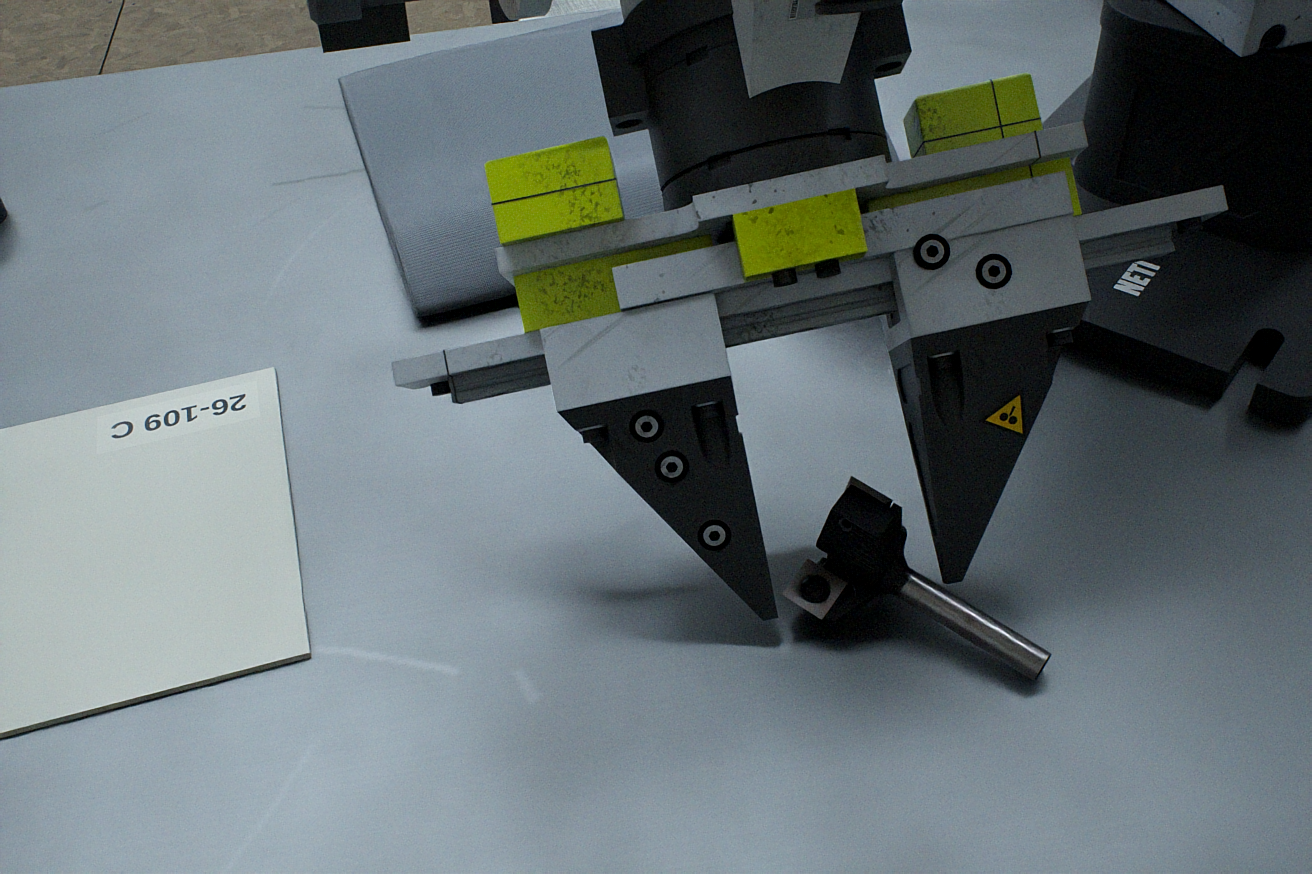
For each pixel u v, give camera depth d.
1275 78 0.380
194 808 0.310
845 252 0.293
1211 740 0.304
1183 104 0.404
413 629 0.344
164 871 0.298
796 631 0.335
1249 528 0.348
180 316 0.448
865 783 0.302
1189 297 0.401
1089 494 0.361
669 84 0.308
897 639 0.331
